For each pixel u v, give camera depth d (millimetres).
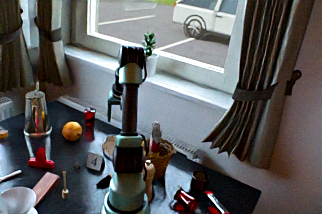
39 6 1664
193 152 1466
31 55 1857
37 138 1344
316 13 1076
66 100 1813
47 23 1689
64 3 1821
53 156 1243
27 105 1296
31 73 1781
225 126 1366
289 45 1068
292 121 1250
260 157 1296
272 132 1239
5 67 1642
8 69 1640
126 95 747
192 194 1138
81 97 1888
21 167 1157
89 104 1799
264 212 1465
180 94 1449
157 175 1188
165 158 1143
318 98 1167
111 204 756
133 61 737
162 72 1671
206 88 1532
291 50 1080
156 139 1138
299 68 1168
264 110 1217
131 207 740
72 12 1880
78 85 1866
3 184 1063
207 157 1536
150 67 1547
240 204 1119
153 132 1135
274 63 1144
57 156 1246
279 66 1109
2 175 1104
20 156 1216
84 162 1233
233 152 1397
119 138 741
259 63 1184
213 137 1413
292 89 1208
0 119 1695
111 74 1693
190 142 1561
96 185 1106
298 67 1169
